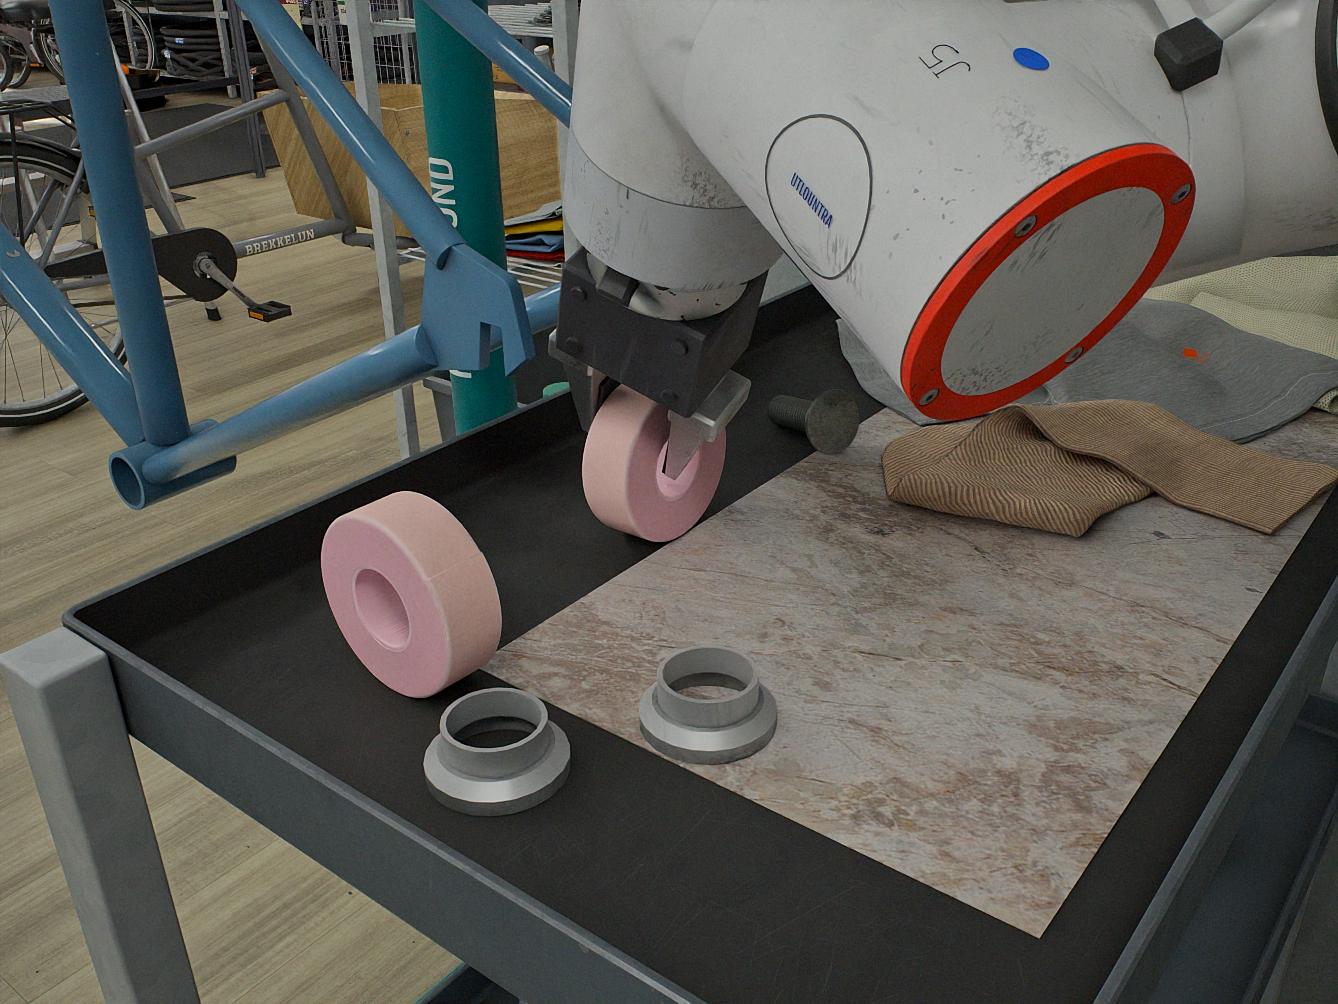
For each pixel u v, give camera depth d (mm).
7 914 1501
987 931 333
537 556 523
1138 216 272
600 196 382
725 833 369
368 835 344
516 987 324
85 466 2684
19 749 1794
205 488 2576
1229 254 330
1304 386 655
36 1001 1382
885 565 511
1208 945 726
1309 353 703
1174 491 560
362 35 1702
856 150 271
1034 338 293
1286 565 508
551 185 3643
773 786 387
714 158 320
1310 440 619
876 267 271
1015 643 458
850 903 343
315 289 3859
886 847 362
